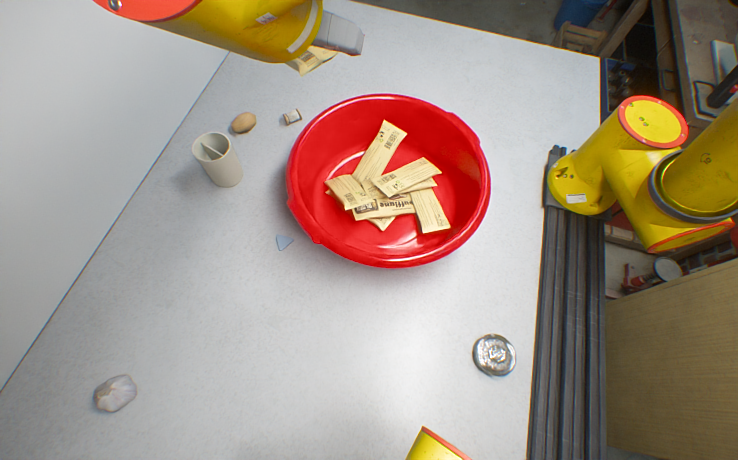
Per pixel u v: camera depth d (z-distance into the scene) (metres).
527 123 0.911
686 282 0.897
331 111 0.716
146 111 0.741
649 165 0.578
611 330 1.125
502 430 0.608
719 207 0.487
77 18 0.555
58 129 0.573
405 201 0.764
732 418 0.704
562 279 0.723
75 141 0.606
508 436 0.605
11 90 0.494
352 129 0.786
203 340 0.647
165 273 0.697
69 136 0.594
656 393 0.895
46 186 0.579
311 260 0.723
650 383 0.922
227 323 0.662
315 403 0.612
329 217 0.766
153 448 0.573
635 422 0.935
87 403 0.596
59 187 0.601
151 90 0.739
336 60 0.976
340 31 0.302
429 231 0.725
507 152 0.867
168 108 0.801
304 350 0.648
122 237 0.725
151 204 0.760
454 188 0.783
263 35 0.202
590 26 2.550
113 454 0.567
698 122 1.045
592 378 0.623
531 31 2.494
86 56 0.585
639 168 0.587
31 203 0.563
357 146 0.833
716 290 0.811
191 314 0.666
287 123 0.860
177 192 0.776
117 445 0.572
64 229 0.631
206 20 0.157
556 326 0.659
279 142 0.847
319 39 0.299
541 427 0.586
